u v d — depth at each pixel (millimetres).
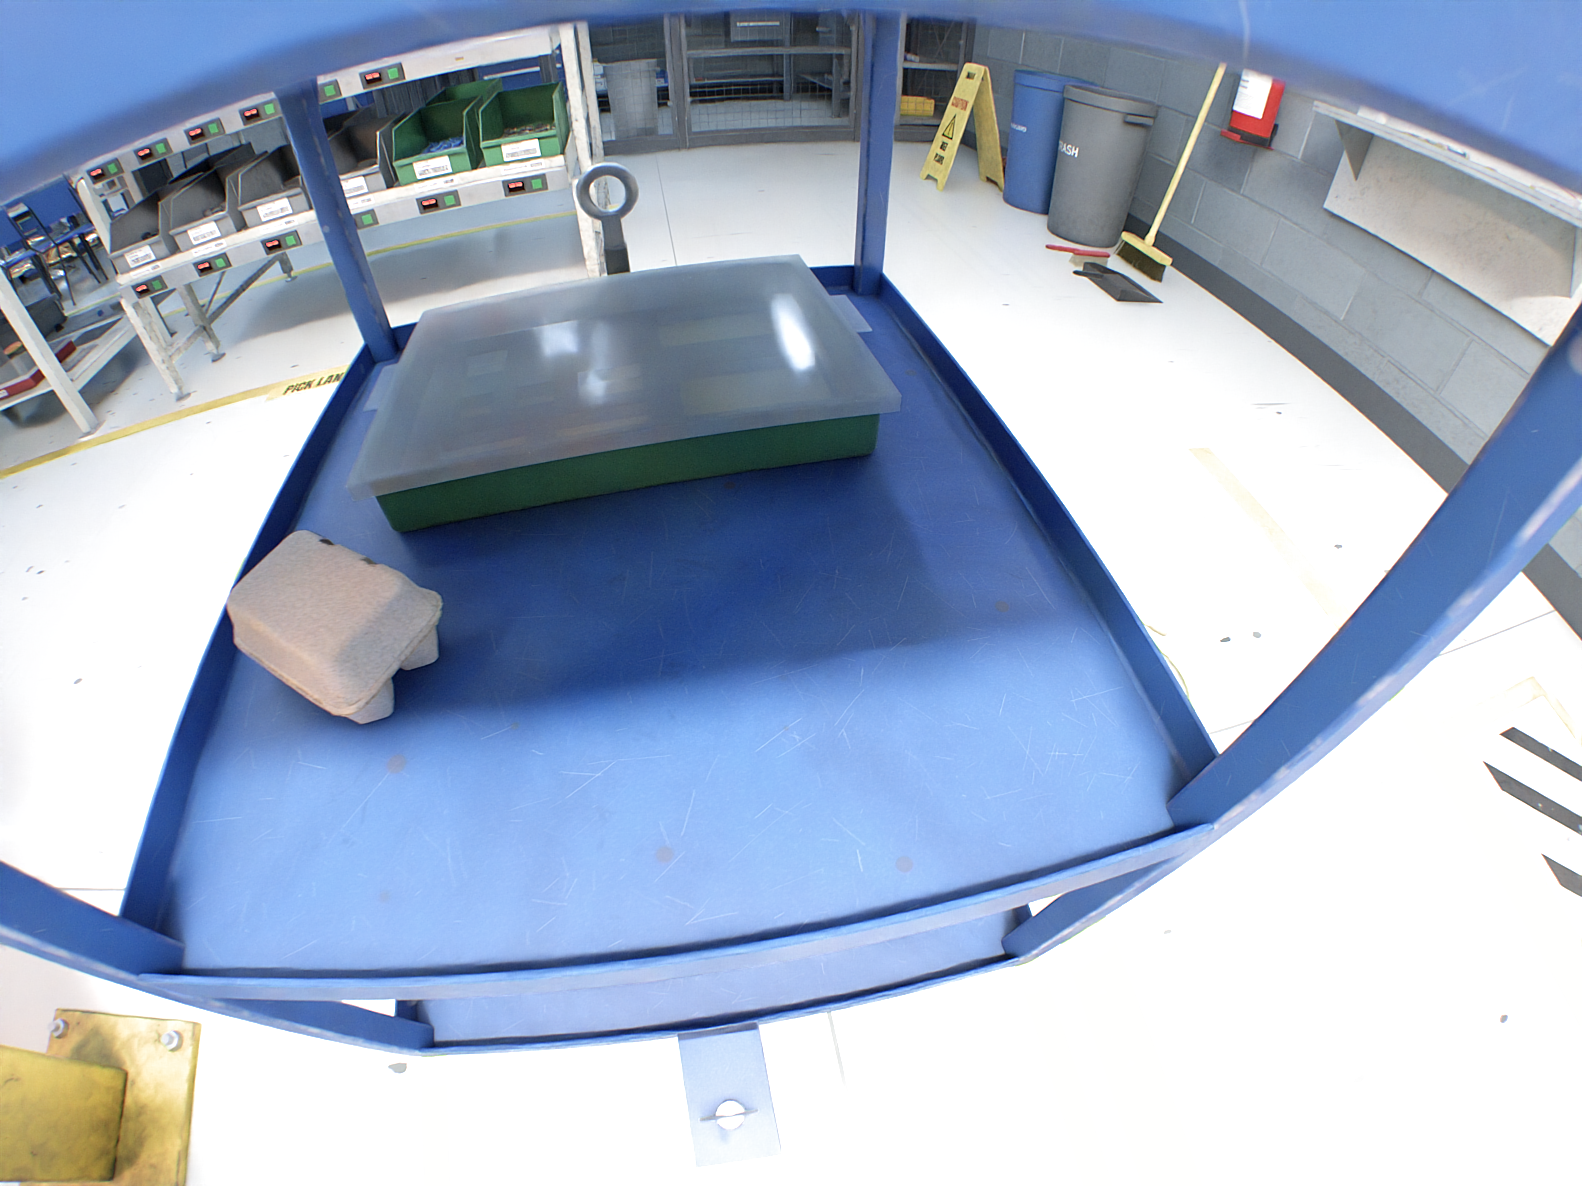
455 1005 539
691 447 484
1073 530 433
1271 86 1418
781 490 501
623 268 711
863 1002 534
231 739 356
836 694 381
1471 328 1150
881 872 311
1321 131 1403
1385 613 181
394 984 244
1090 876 289
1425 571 163
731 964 276
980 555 453
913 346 656
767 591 434
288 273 2422
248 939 275
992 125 2612
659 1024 537
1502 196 947
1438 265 1180
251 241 1441
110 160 1178
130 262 1367
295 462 507
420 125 1605
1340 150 1366
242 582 354
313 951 275
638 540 468
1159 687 358
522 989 268
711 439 482
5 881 170
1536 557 1086
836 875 311
